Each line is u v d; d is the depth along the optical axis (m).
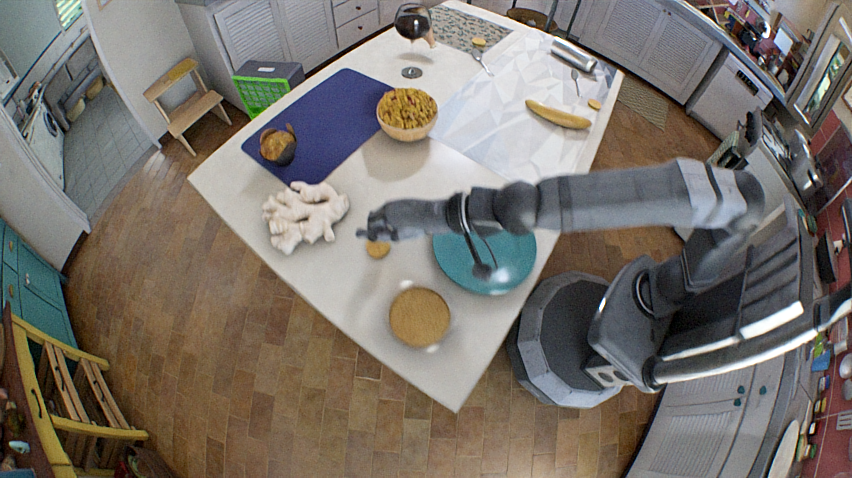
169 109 1.573
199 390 1.010
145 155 1.623
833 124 0.469
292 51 1.716
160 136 1.611
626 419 1.054
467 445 1.018
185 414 0.939
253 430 0.969
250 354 1.126
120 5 0.766
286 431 0.989
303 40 1.736
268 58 1.595
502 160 0.687
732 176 0.294
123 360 0.981
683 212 0.309
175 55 1.386
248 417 0.993
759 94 1.433
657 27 1.860
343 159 0.659
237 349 1.128
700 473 0.497
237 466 0.872
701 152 1.967
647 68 2.208
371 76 0.818
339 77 0.807
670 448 0.754
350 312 0.507
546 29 1.069
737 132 1.094
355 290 0.526
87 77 1.993
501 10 2.471
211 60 1.458
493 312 0.521
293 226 0.547
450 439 1.030
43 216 0.796
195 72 1.439
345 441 0.998
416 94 0.619
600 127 0.780
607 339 0.616
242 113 1.817
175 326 1.131
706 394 0.764
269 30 1.471
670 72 2.075
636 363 0.586
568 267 1.412
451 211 0.430
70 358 0.680
